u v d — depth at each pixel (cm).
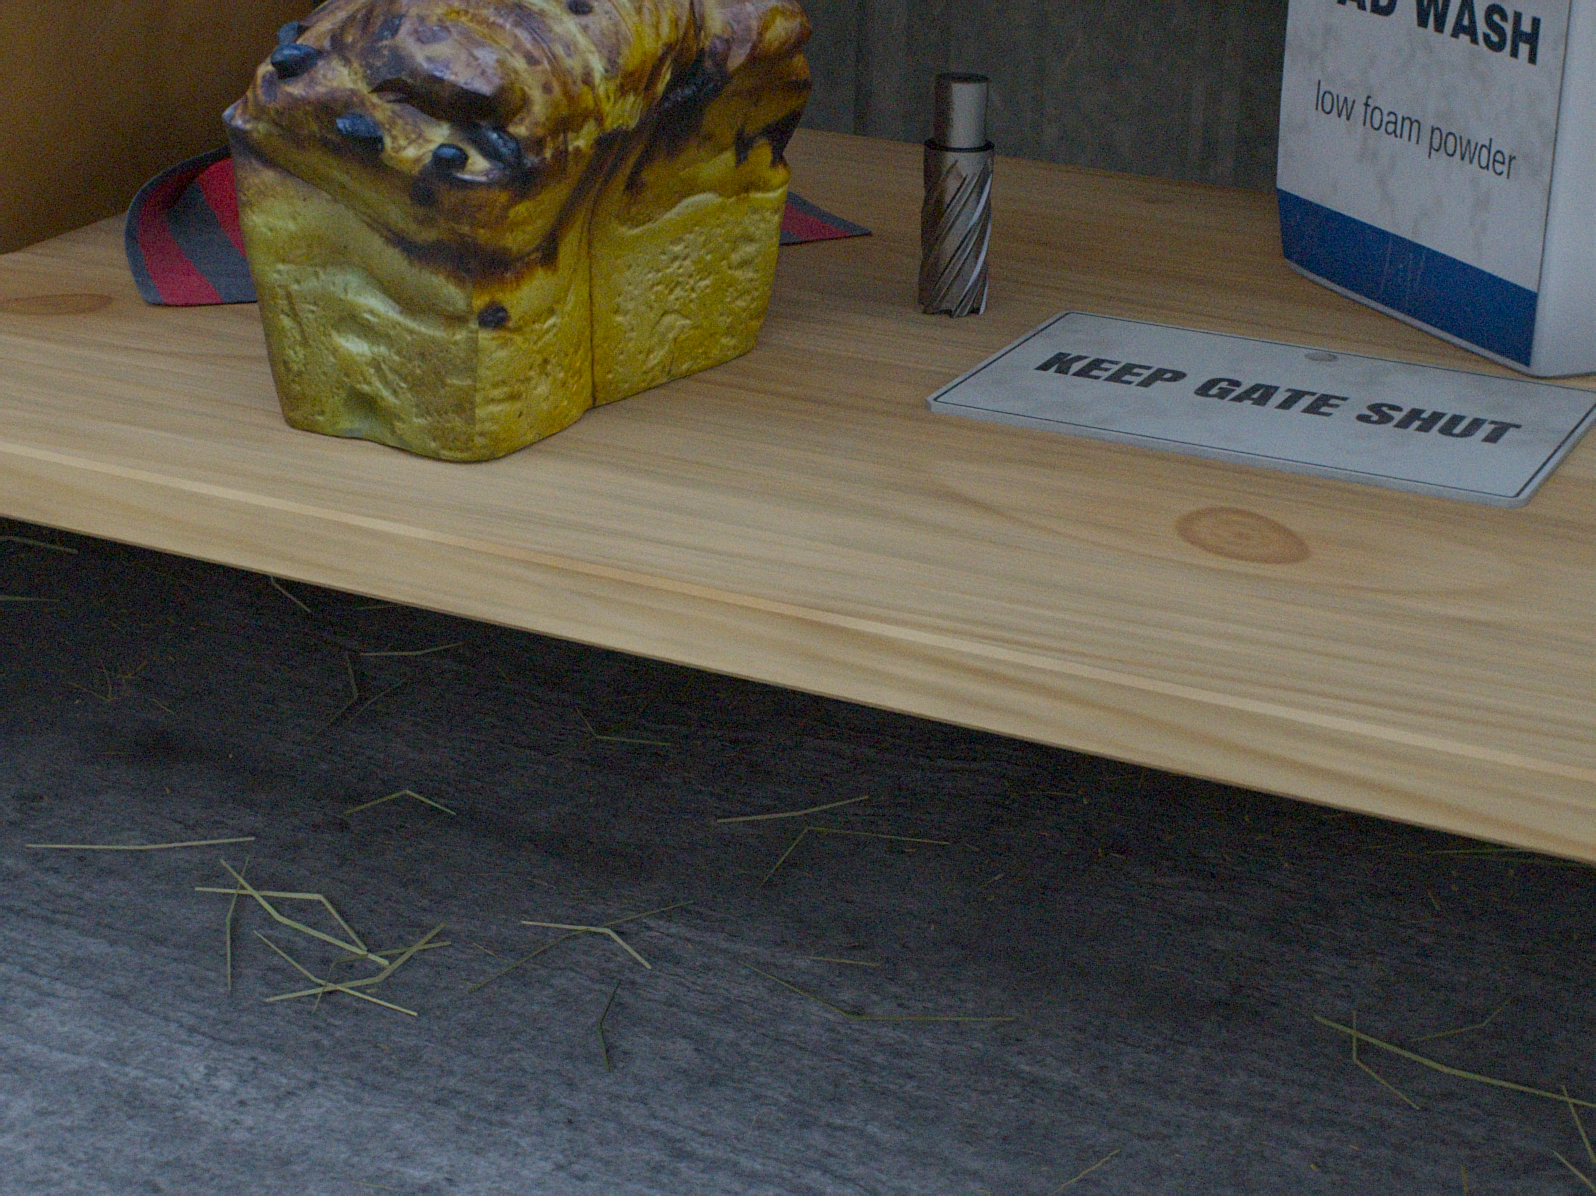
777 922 120.5
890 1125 106.8
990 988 116.0
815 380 108.6
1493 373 111.5
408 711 138.4
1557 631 88.5
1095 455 101.8
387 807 129.2
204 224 125.0
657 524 94.7
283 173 98.7
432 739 135.6
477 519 94.7
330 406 100.9
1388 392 108.0
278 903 120.9
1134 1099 108.8
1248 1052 112.1
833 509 96.4
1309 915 122.2
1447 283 114.1
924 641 87.0
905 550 93.2
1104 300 119.0
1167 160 143.8
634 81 99.4
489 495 96.7
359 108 95.4
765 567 91.5
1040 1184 103.5
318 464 99.0
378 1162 103.7
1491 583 91.9
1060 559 92.8
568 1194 102.2
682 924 120.1
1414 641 87.5
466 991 114.8
